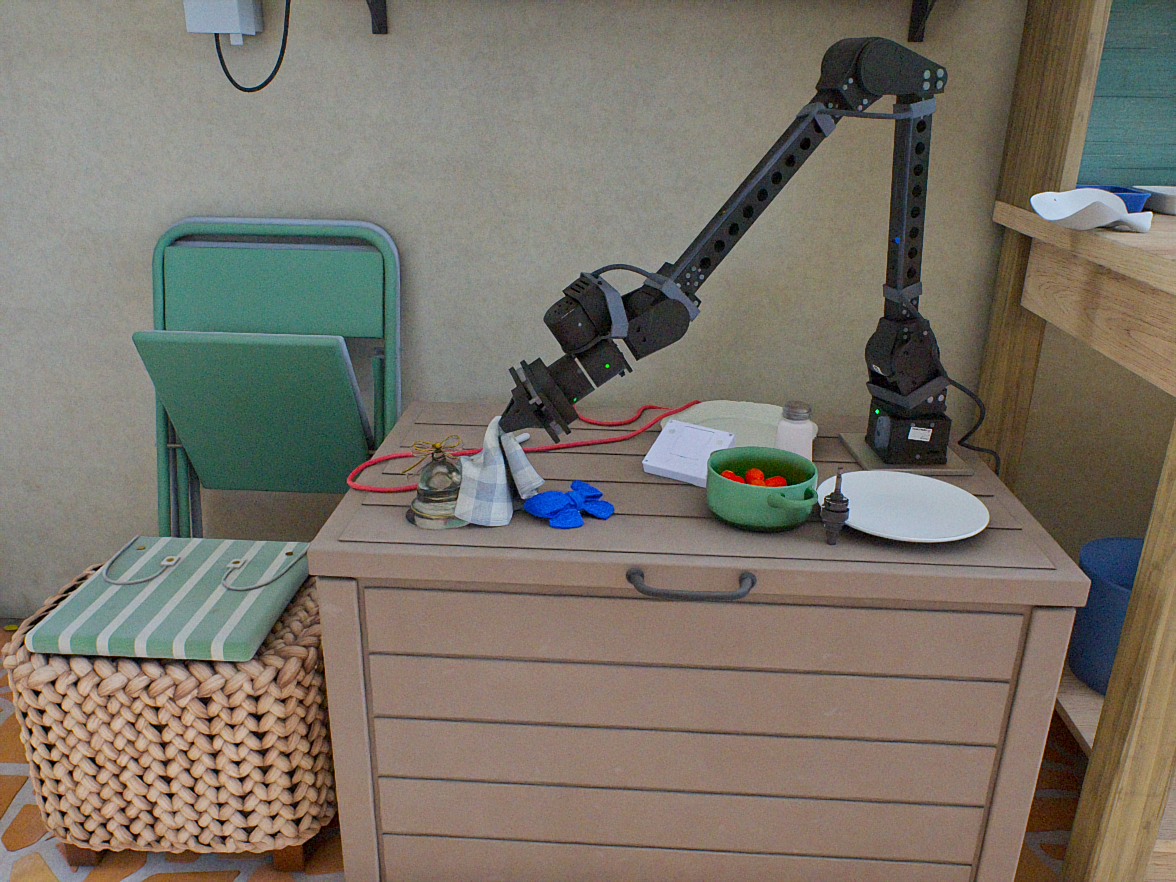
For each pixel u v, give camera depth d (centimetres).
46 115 163.5
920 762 119.2
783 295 167.7
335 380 155.0
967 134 156.6
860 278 165.9
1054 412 172.6
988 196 159.9
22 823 146.3
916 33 150.2
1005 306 158.8
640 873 128.0
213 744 125.9
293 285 165.6
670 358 172.9
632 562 110.6
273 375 155.0
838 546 114.3
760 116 157.3
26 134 164.8
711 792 123.1
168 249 165.9
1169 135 153.3
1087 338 134.0
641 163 161.0
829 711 117.2
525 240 166.7
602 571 111.1
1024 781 118.9
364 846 128.5
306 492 177.5
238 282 166.0
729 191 161.9
